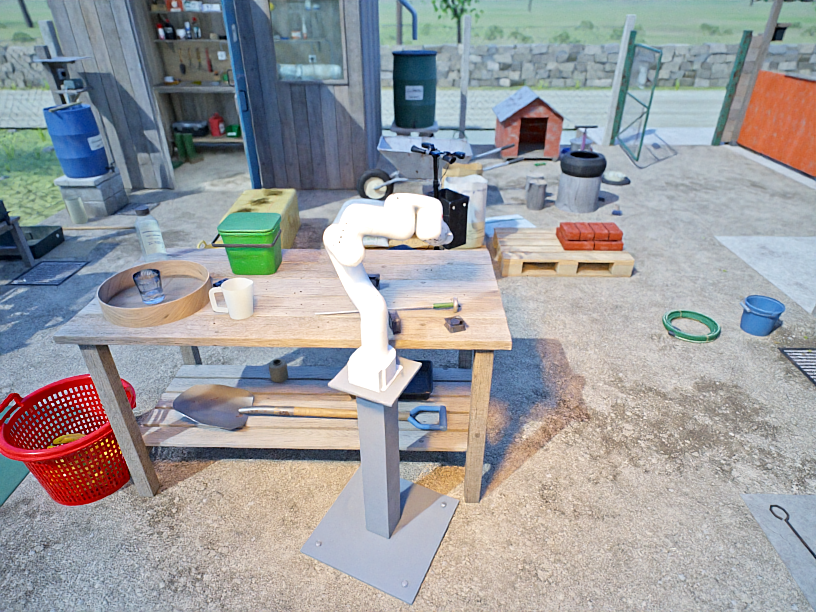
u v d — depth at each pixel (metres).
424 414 2.152
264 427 2.102
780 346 2.996
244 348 2.997
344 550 1.869
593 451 2.296
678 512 2.019
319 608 1.702
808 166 5.835
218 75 6.752
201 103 7.099
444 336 1.644
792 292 3.556
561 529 1.955
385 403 1.474
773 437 2.366
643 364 2.850
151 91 5.118
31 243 4.330
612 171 6.159
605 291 3.578
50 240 4.193
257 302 1.837
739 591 1.746
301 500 2.074
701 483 2.140
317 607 1.705
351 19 4.719
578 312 3.335
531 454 2.282
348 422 2.112
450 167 4.079
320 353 2.952
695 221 4.728
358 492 2.092
